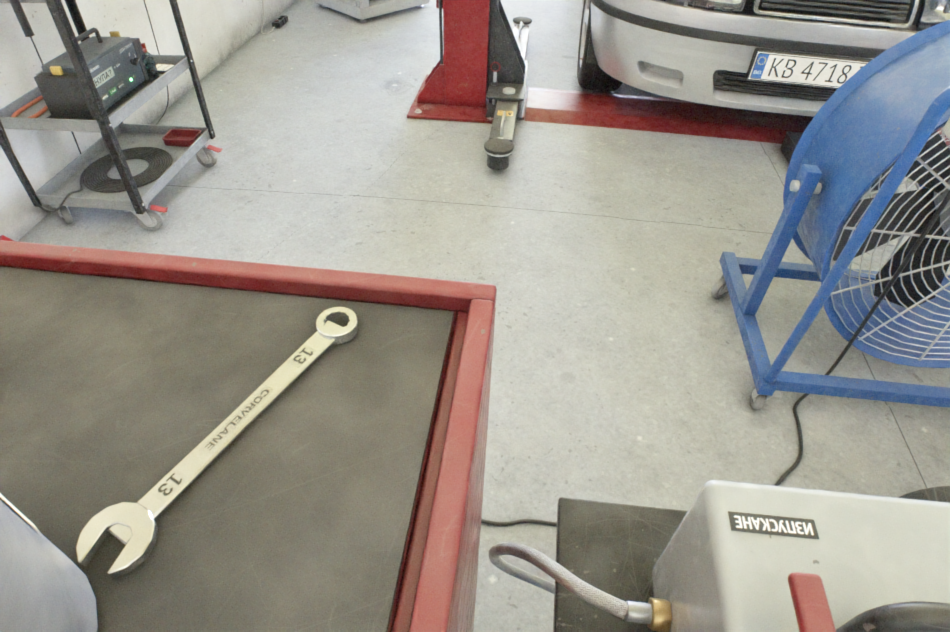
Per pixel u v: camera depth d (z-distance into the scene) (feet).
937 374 5.425
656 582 1.348
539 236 6.972
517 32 11.267
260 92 10.033
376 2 12.818
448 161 8.250
